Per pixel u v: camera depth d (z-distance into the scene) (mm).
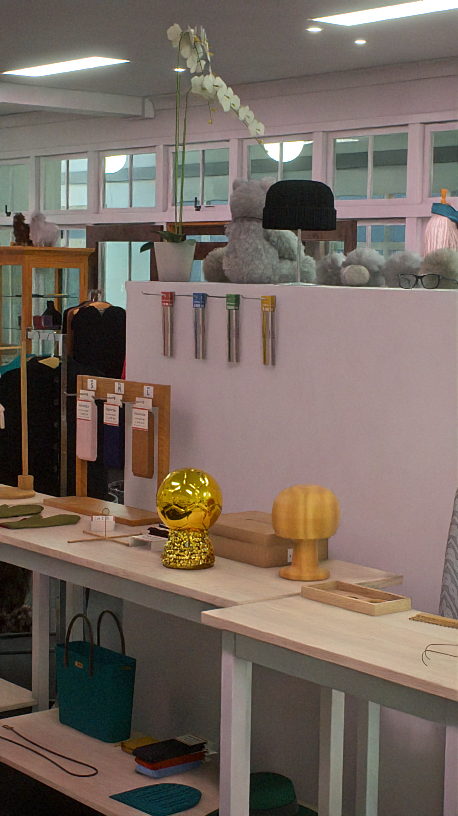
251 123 4787
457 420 3814
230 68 10467
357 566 3996
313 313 4214
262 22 8487
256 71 10601
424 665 3004
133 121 12583
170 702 4817
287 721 4376
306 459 4263
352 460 4118
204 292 4590
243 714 3445
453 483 3833
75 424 5690
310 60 9995
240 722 3441
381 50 9483
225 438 4542
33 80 11351
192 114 11963
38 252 12074
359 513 4105
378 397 4029
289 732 4371
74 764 4451
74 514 4749
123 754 4550
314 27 8630
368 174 10529
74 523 4566
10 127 14101
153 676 4883
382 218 10431
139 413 4642
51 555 4177
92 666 4663
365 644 3164
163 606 3849
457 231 8963
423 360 3896
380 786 4088
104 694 4633
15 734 4724
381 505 4038
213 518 3898
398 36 8905
